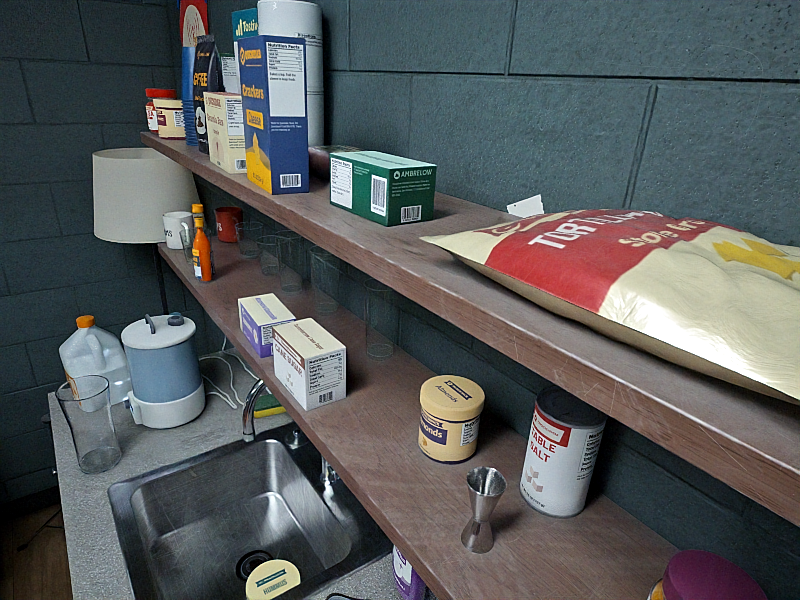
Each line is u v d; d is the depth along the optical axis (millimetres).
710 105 466
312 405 792
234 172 866
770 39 420
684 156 493
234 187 821
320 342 800
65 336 2063
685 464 556
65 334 2060
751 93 438
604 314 324
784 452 247
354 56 924
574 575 544
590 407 600
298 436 1375
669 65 488
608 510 630
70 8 1709
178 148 1123
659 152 512
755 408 281
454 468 687
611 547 579
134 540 1060
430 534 585
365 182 610
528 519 611
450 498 637
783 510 243
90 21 1752
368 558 1044
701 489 547
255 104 723
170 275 2217
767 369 258
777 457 243
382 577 1010
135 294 2161
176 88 1971
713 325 284
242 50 733
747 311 291
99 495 1170
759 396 293
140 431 1383
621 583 537
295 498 1331
